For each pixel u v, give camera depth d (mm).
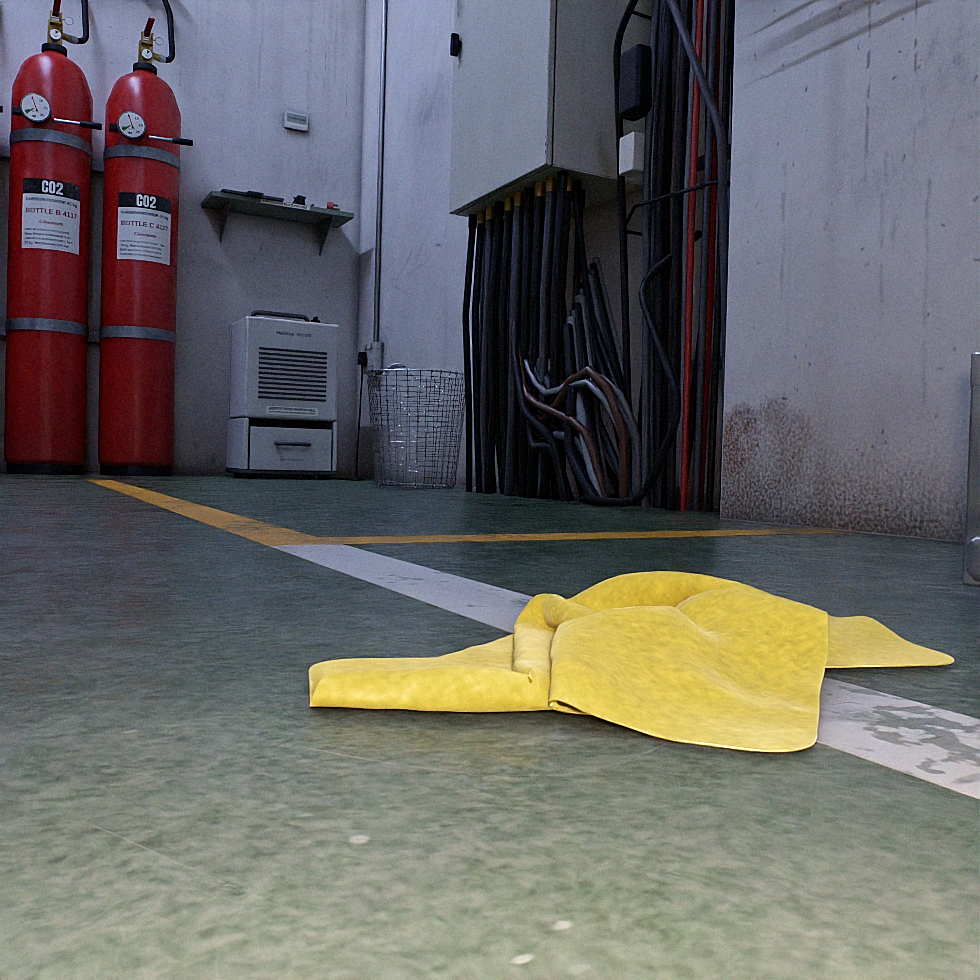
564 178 2087
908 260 1223
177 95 3541
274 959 156
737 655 367
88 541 869
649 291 1870
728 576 730
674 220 1778
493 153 2261
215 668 369
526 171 2119
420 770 255
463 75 2413
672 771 260
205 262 3619
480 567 747
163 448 3307
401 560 783
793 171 1403
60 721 290
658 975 154
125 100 3193
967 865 200
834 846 210
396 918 172
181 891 180
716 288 1746
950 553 992
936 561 897
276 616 493
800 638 377
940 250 1181
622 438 1938
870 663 399
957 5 1158
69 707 306
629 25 2145
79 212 3144
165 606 514
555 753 273
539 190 2174
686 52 1692
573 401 2032
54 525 1040
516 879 189
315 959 157
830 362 1338
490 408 2371
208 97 3599
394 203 3591
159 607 510
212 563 723
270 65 3714
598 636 347
